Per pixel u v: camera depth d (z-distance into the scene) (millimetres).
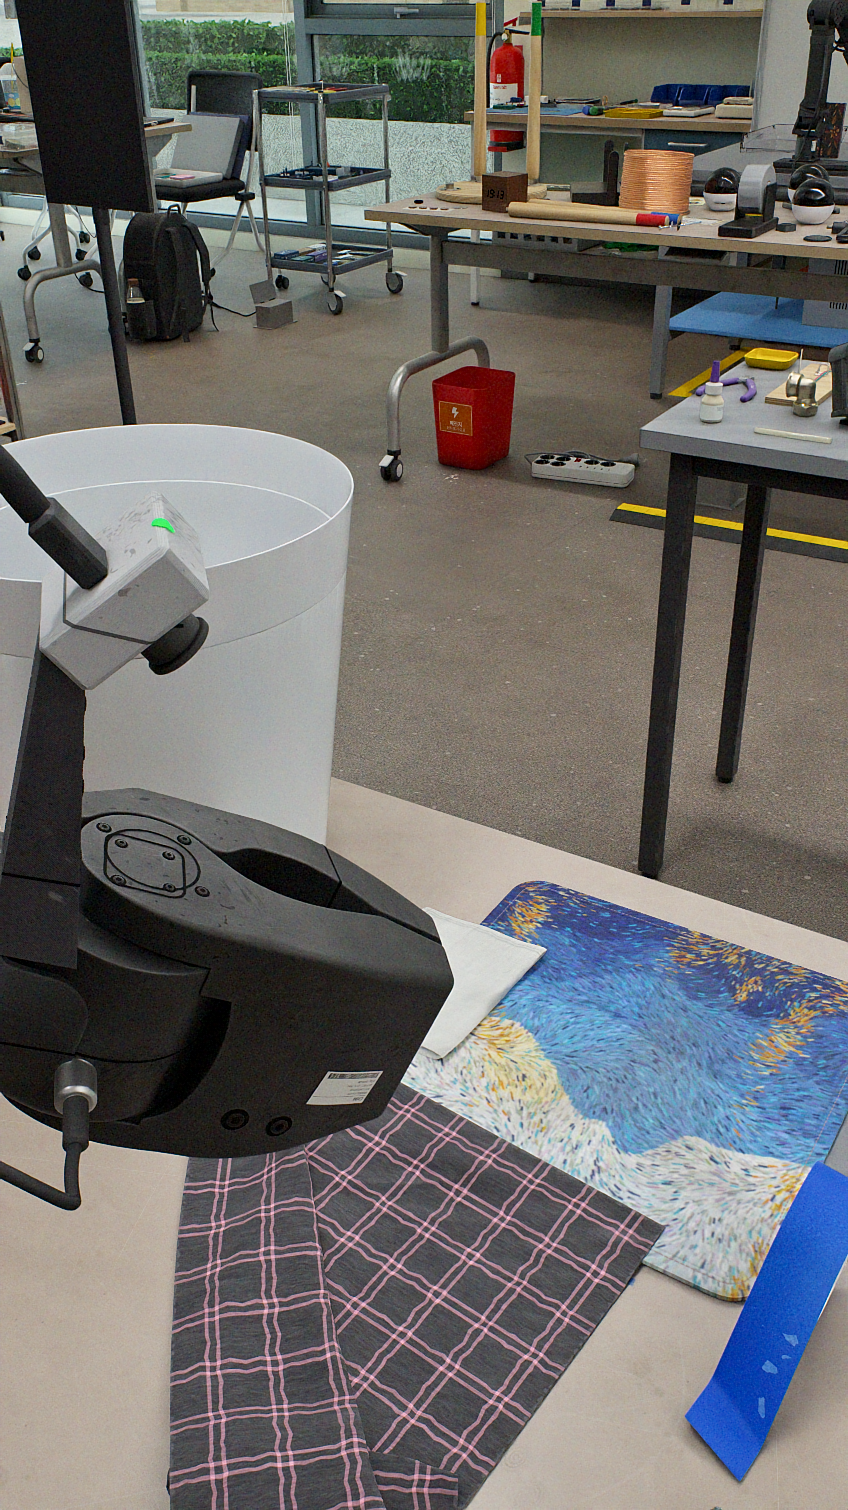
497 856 966
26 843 314
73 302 5913
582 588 3158
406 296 5929
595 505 3635
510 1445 585
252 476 944
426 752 2513
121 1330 637
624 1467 576
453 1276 657
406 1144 726
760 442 1711
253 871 402
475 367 3976
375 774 2448
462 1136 730
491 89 5719
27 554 938
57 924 329
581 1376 612
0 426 2639
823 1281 589
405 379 3739
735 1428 587
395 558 3336
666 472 3857
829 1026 802
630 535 3442
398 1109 748
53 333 5423
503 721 2611
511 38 5641
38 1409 603
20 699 763
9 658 745
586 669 2797
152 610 284
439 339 3846
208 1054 383
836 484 1705
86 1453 585
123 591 281
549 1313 638
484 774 2442
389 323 5496
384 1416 595
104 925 354
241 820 407
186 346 5215
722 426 1772
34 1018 348
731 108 4936
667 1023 806
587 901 912
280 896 381
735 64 5320
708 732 2561
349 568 3286
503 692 2715
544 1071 773
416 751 2517
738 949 865
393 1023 396
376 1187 705
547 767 2459
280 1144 403
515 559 3318
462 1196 698
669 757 2043
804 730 2561
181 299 5203
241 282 6238
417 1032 407
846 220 3191
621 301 5768
